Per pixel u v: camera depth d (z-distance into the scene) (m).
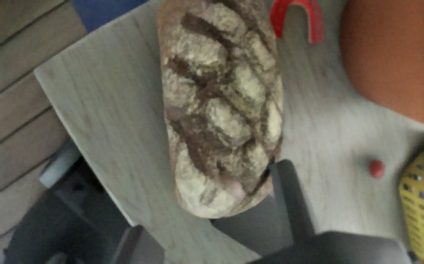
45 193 1.038
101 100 0.280
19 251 0.947
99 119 0.283
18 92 1.003
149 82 0.289
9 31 0.948
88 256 1.022
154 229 0.320
